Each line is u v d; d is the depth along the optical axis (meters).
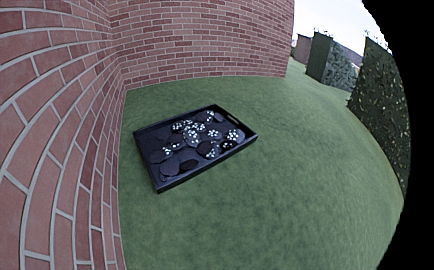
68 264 0.122
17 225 0.063
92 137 0.421
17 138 0.106
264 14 0.886
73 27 0.247
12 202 0.071
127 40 0.954
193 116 0.868
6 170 0.074
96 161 0.416
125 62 1.111
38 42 0.116
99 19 0.490
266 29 1.053
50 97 0.203
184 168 0.554
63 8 0.147
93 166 0.385
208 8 0.854
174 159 0.634
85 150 0.355
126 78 1.237
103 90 0.603
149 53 1.118
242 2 0.788
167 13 0.847
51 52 0.176
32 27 0.075
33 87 0.141
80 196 0.267
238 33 1.101
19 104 0.108
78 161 0.303
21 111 0.115
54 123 0.219
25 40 0.074
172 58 1.218
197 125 0.775
